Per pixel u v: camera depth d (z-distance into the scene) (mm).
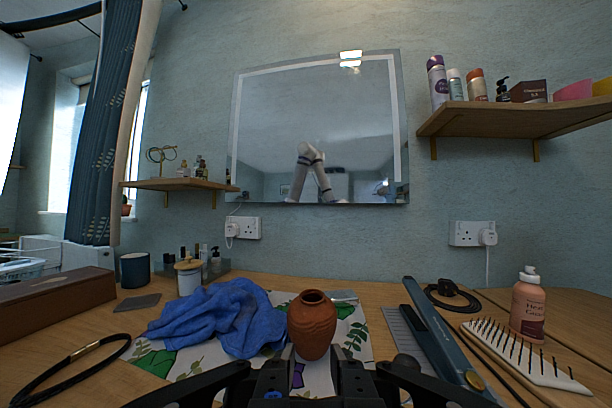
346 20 557
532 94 372
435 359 193
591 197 395
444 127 422
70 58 917
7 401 151
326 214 552
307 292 263
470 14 472
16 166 918
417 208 500
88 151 534
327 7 573
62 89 964
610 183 389
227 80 643
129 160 1005
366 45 541
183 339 226
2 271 493
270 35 615
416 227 499
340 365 79
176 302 336
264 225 591
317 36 577
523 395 148
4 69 792
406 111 513
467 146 474
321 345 206
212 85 657
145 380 162
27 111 996
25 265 529
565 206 407
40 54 979
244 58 633
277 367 69
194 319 251
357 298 367
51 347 195
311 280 514
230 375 58
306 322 207
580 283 394
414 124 507
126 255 399
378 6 536
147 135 724
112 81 552
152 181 488
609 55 402
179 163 675
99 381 157
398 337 259
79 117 1041
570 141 409
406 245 503
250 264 597
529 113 311
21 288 229
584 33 413
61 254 704
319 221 555
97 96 560
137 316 274
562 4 425
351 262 532
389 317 317
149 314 286
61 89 960
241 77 590
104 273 301
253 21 634
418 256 495
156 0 616
